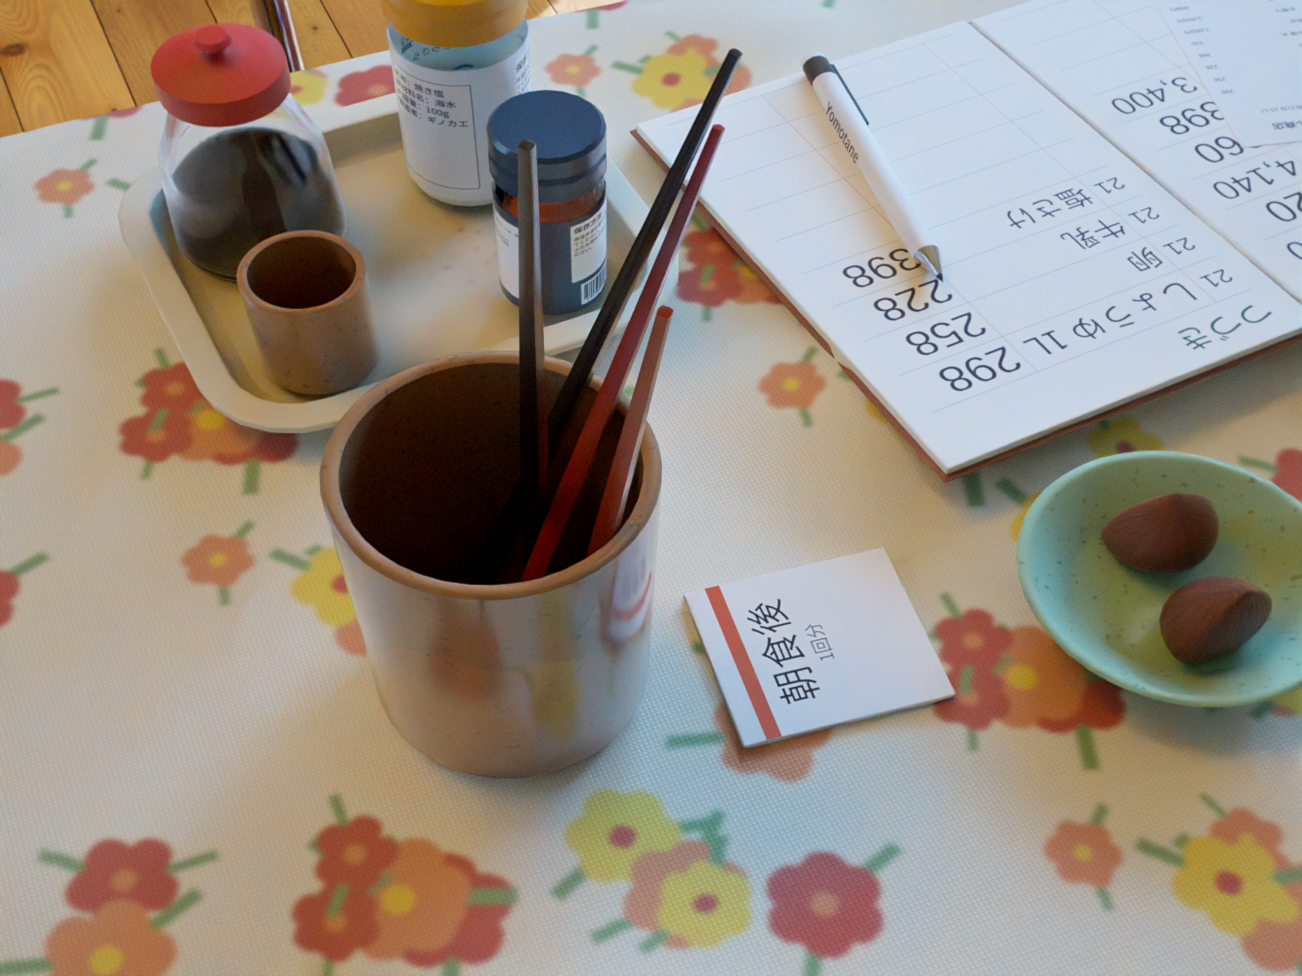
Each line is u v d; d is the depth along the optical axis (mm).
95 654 519
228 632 525
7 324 598
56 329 597
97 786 493
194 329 575
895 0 705
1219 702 494
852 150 632
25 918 469
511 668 429
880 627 528
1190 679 510
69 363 588
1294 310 581
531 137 533
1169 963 470
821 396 571
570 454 469
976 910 477
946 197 622
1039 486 563
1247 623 504
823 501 557
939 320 582
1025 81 665
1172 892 482
